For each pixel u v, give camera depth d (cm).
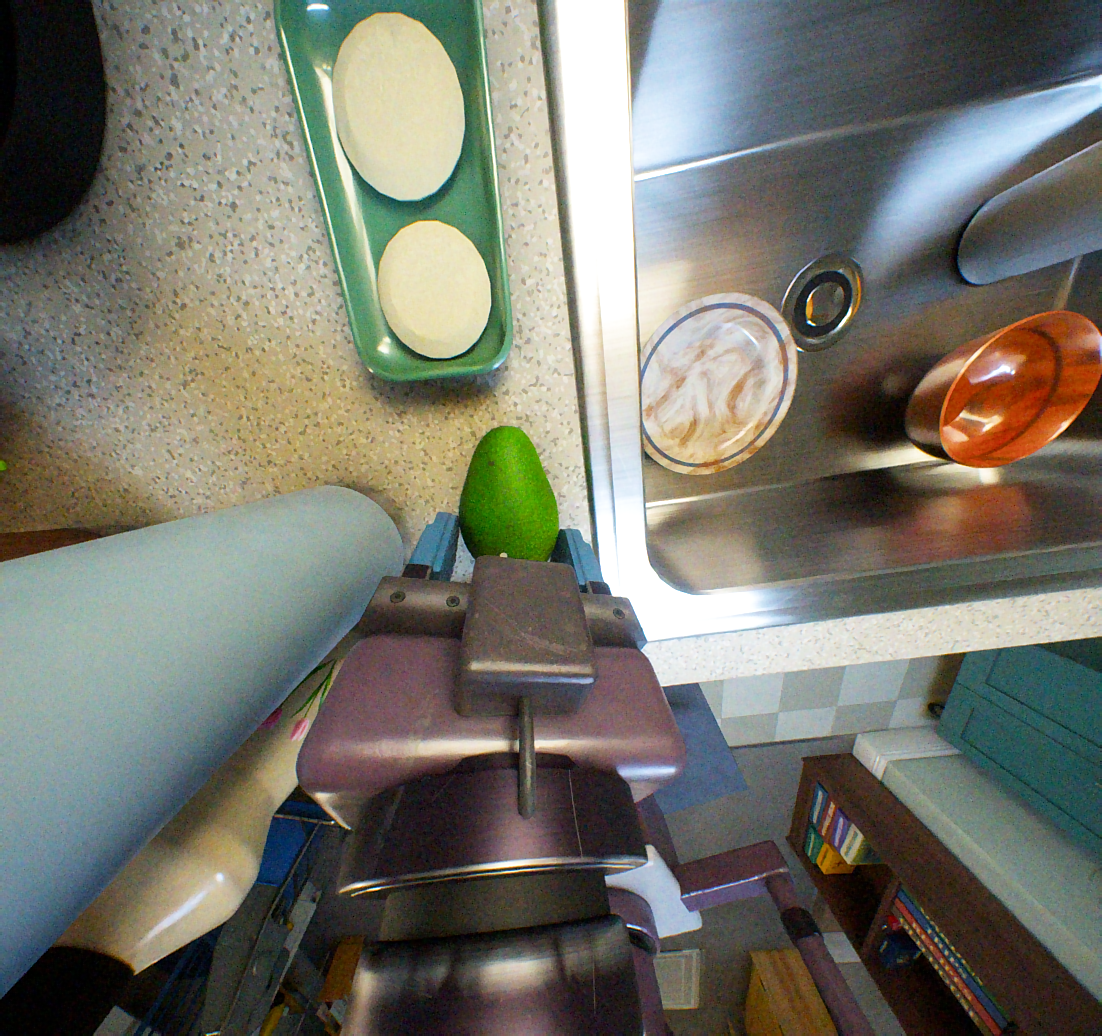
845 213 27.6
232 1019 101.0
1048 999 88.6
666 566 23.1
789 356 29.9
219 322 15.4
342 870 5.4
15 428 17.3
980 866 110.6
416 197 13.0
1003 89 24.5
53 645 5.5
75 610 6.0
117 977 9.0
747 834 179.2
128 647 6.1
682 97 21.1
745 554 23.8
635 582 20.0
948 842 119.5
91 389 16.5
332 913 215.3
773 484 35.9
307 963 238.1
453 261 13.5
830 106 23.6
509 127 12.9
